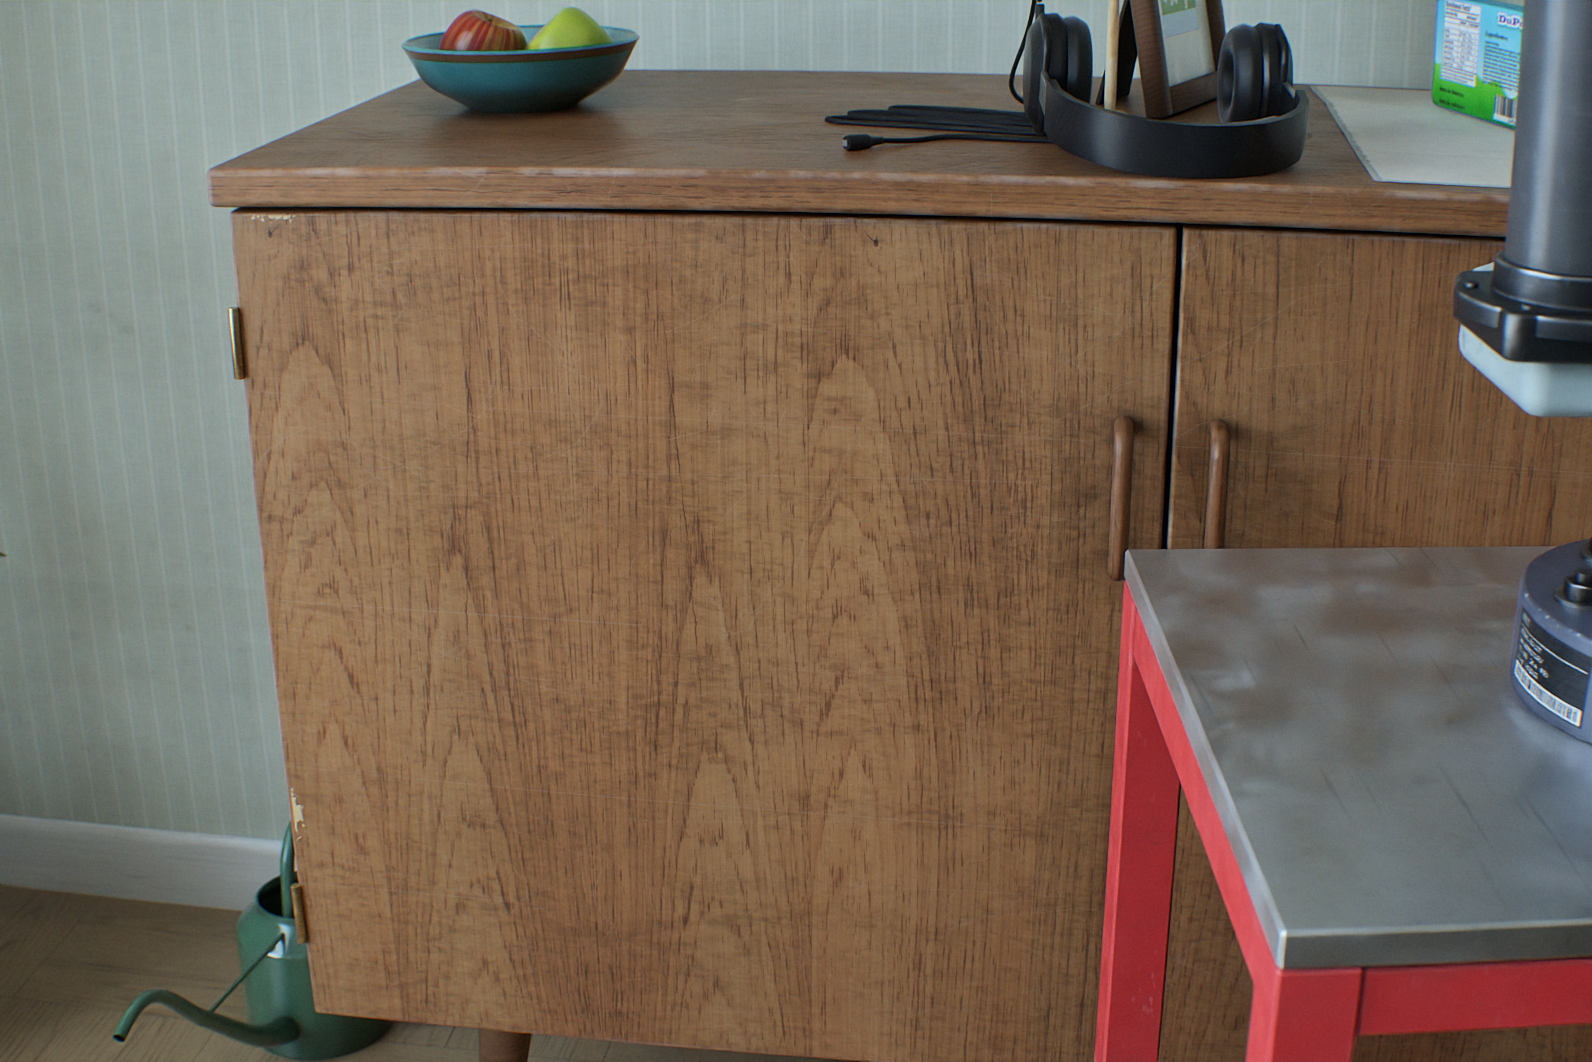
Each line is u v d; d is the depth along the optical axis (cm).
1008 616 118.5
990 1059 129.2
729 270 113.7
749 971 129.3
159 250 166.4
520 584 122.2
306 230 116.3
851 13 152.1
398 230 115.6
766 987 129.6
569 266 114.9
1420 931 69.3
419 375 118.5
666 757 124.8
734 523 118.9
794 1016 130.1
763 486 117.9
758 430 116.7
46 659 181.8
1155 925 109.1
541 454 119.1
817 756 123.3
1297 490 113.5
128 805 186.0
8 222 167.4
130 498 174.8
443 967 132.6
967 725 121.3
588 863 128.2
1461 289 77.1
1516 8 125.1
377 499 121.6
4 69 162.7
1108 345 112.2
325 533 122.9
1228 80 122.3
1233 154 107.9
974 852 124.1
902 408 115.1
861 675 121.1
